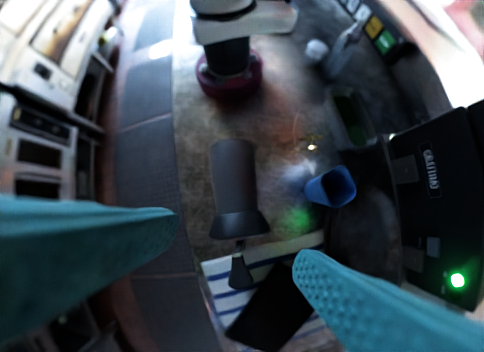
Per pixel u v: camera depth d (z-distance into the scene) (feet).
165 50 4.326
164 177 3.984
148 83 4.199
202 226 1.025
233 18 0.499
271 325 0.926
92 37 2.599
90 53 2.764
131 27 4.429
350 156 1.101
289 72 1.138
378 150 1.119
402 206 0.462
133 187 3.945
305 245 1.036
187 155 1.056
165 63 4.259
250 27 0.569
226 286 0.995
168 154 4.050
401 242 0.453
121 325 3.558
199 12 0.470
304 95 1.125
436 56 0.406
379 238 0.912
